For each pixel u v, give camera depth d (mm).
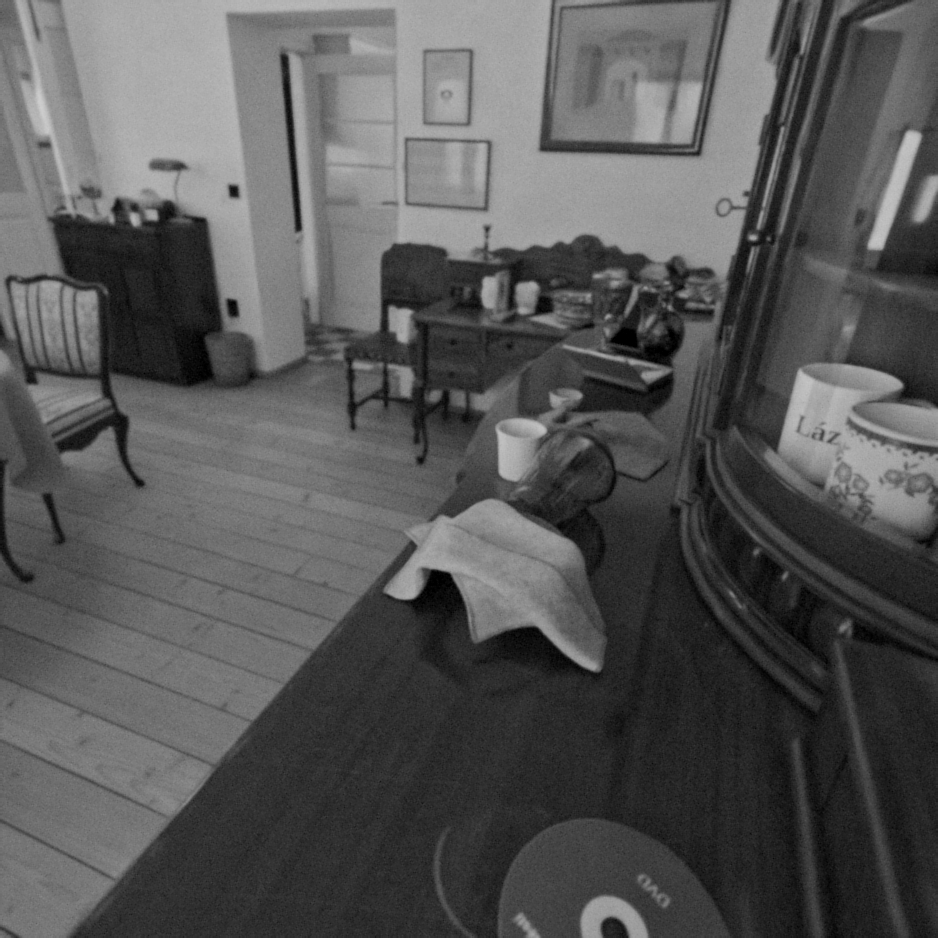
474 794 394
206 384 4055
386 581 582
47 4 3648
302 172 5041
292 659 1911
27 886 1324
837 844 333
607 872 353
